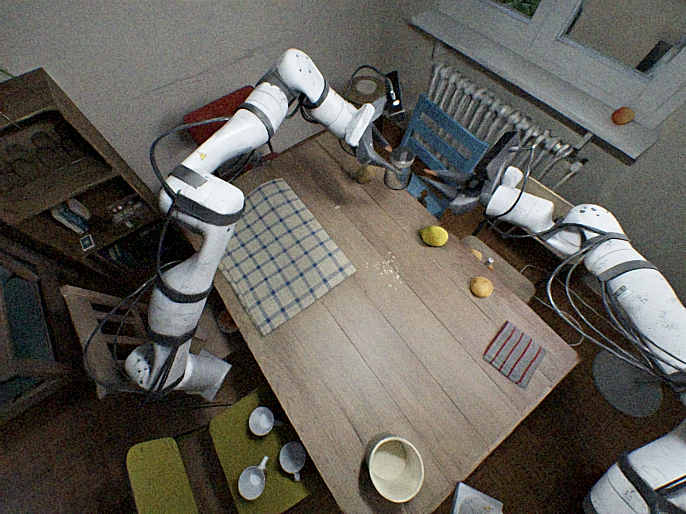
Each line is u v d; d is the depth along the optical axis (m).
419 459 0.658
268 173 1.262
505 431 0.824
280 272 1.035
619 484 0.382
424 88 1.928
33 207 1.235
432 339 0.923
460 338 0.922
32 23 1.022
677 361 0.347
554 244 0.570
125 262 1.814
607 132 1.114
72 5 1.049
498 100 1.472
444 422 0.818
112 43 1.197
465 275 1.020
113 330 1.714
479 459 0.795
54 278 1.658
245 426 1.085
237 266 1.050
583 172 1.399
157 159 1.700
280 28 1.558
